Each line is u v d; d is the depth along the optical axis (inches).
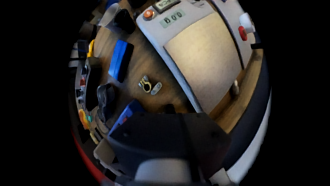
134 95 7.10
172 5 3.36
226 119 6.56
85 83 4.44
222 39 3.80
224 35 3.68
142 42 5.88
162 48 4.38
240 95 6.27
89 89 5.23
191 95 5.21
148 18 3.63
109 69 6.16
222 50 4.04
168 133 2.05
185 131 2.06
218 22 3.41
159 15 3.70
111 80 6.60
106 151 7.68
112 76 6.32
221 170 2.51
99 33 4.70
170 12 3.64
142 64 6.41
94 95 6.94
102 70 6.20
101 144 7.50
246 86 5.72
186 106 7.51
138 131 2.01
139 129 2.13
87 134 12.44
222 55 4.14
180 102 7.39
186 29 3.77
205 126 2.24
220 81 4.64
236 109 5.90
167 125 2.51
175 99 7.30
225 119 6.71
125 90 6.95
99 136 9.01
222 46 3.96
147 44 5.96
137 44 5.89
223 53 4.10
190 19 3.79
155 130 2.18
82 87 4.34
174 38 3.94
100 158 5.32
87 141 14.09
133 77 6.66
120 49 5.70
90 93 5.80
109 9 2.60
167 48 4.10
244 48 5.12
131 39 5.70
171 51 4.15
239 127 4.64
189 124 2.52
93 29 5.23
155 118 3.02
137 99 7.21
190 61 4.31
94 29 5.54
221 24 3.42
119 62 6.02
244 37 4.03
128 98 7.17
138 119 2.79
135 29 5.44
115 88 6.85
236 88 6.09
